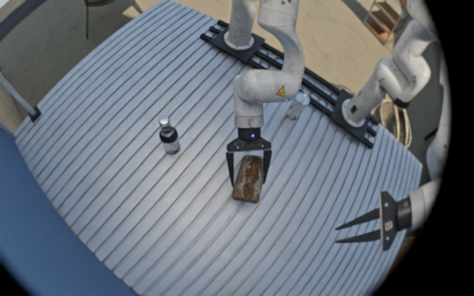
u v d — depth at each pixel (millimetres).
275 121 796
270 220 633
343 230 591
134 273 547
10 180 468
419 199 202
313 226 612
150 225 628
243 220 637
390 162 696
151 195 674
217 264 569
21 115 1817
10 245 248
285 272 542
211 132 777
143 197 672
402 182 646
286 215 637
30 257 278
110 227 617
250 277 543
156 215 644
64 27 2431
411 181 643
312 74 877
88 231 604
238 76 562
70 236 547
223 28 1025
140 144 755
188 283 538
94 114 809
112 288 439
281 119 799
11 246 249
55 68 2092
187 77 885
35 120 795
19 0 3529
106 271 518
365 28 2499
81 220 620
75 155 730
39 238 378
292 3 386
